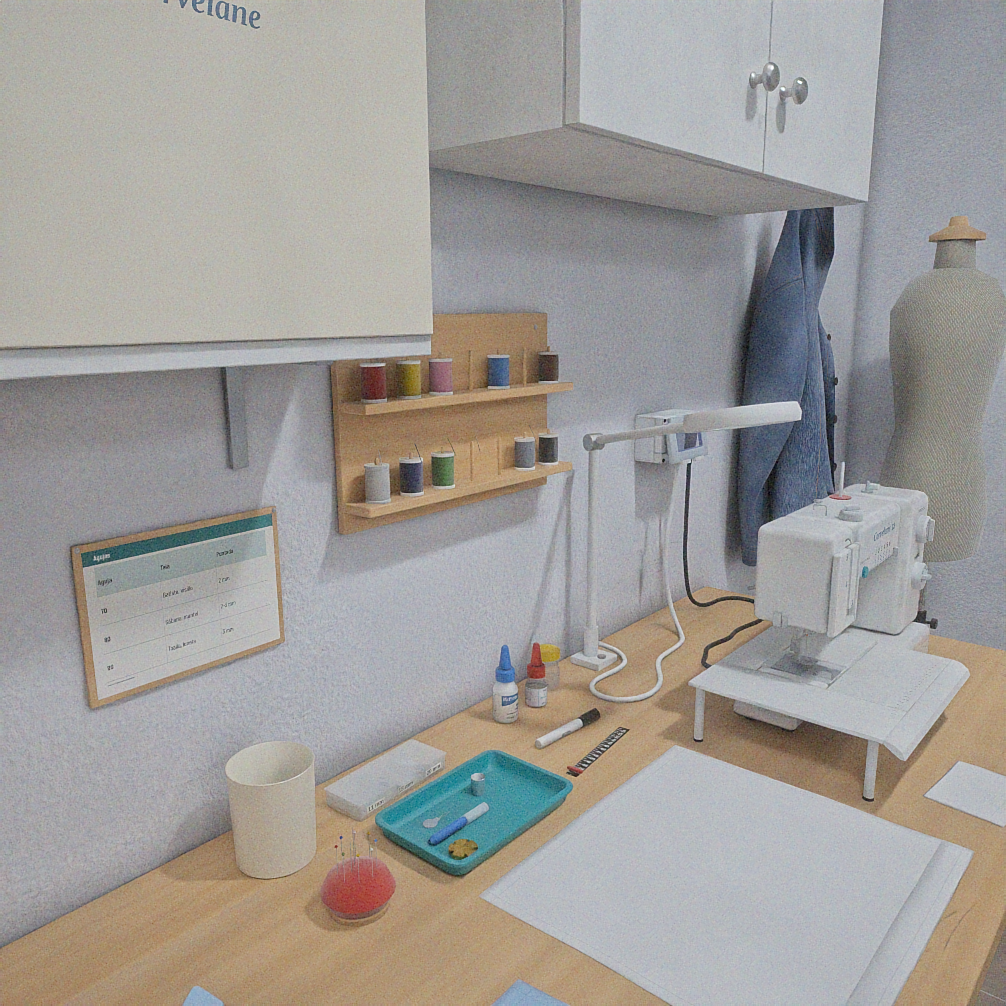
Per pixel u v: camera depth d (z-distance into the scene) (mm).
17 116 529
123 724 856
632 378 1491
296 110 679
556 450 1258
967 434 1851
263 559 949
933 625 2008
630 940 788
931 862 894
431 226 1084
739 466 1824
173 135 606
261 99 654
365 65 723
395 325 787
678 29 948
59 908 831
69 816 826
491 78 894
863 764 1092
